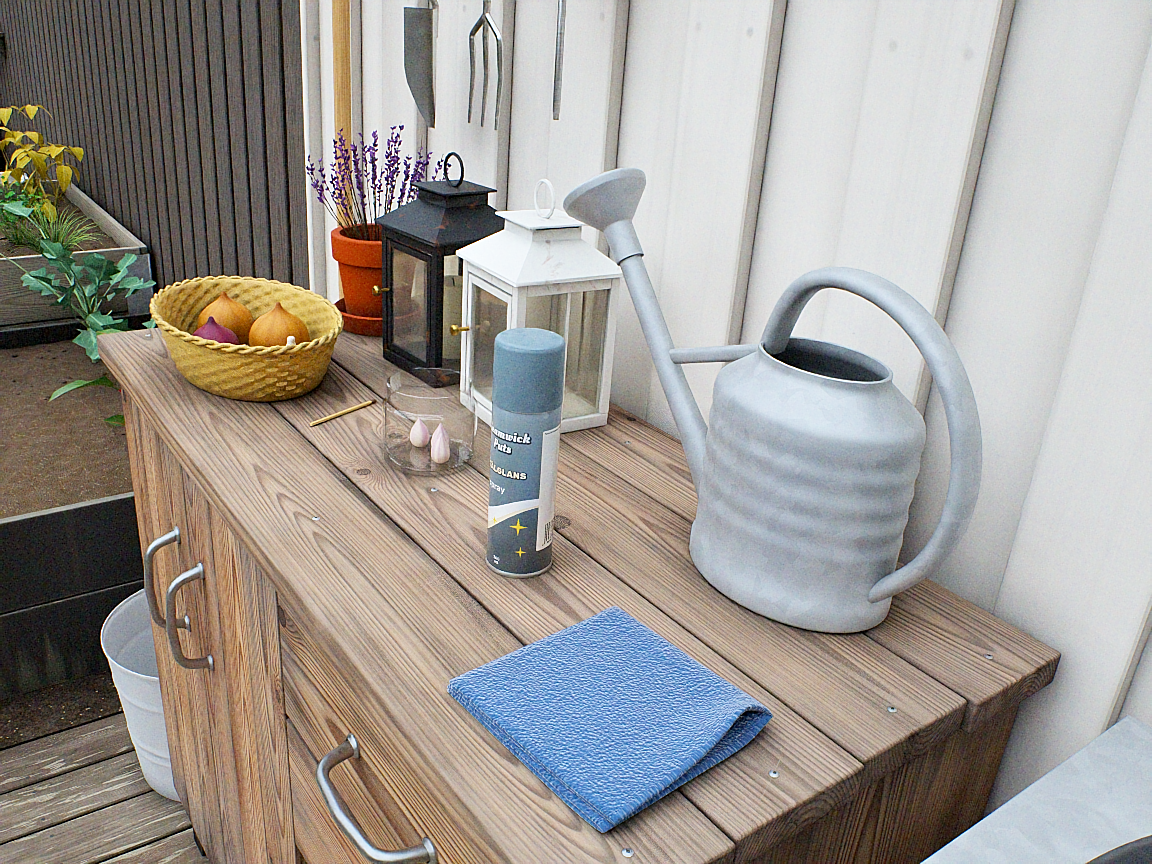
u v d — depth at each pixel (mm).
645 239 1155
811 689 711
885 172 848
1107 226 704
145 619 1823
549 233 1027
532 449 773
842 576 754
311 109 1824
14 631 1905
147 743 1684
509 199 1373
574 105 1180
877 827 734
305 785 938
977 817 857
